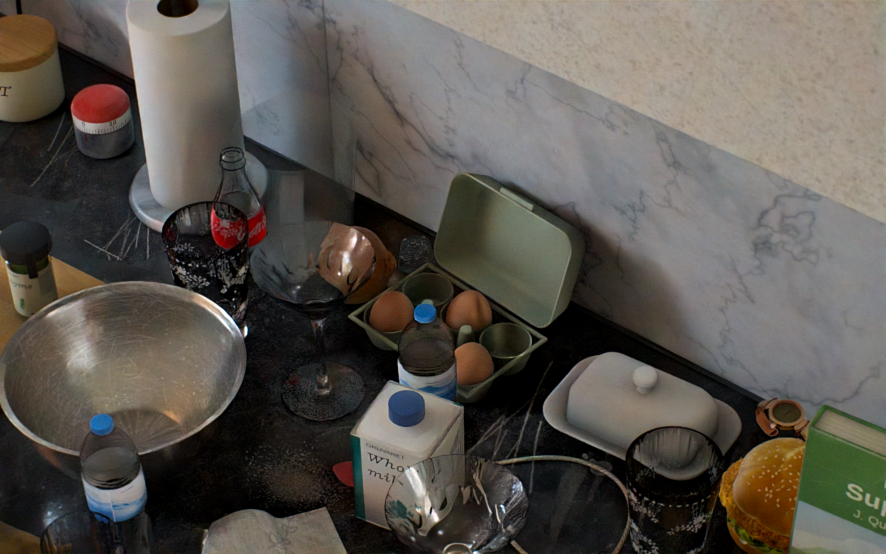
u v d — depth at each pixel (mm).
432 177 2011
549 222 1867
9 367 1793
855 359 1766
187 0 1974
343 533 1769
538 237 1922
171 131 2001
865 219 1666
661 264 1863
